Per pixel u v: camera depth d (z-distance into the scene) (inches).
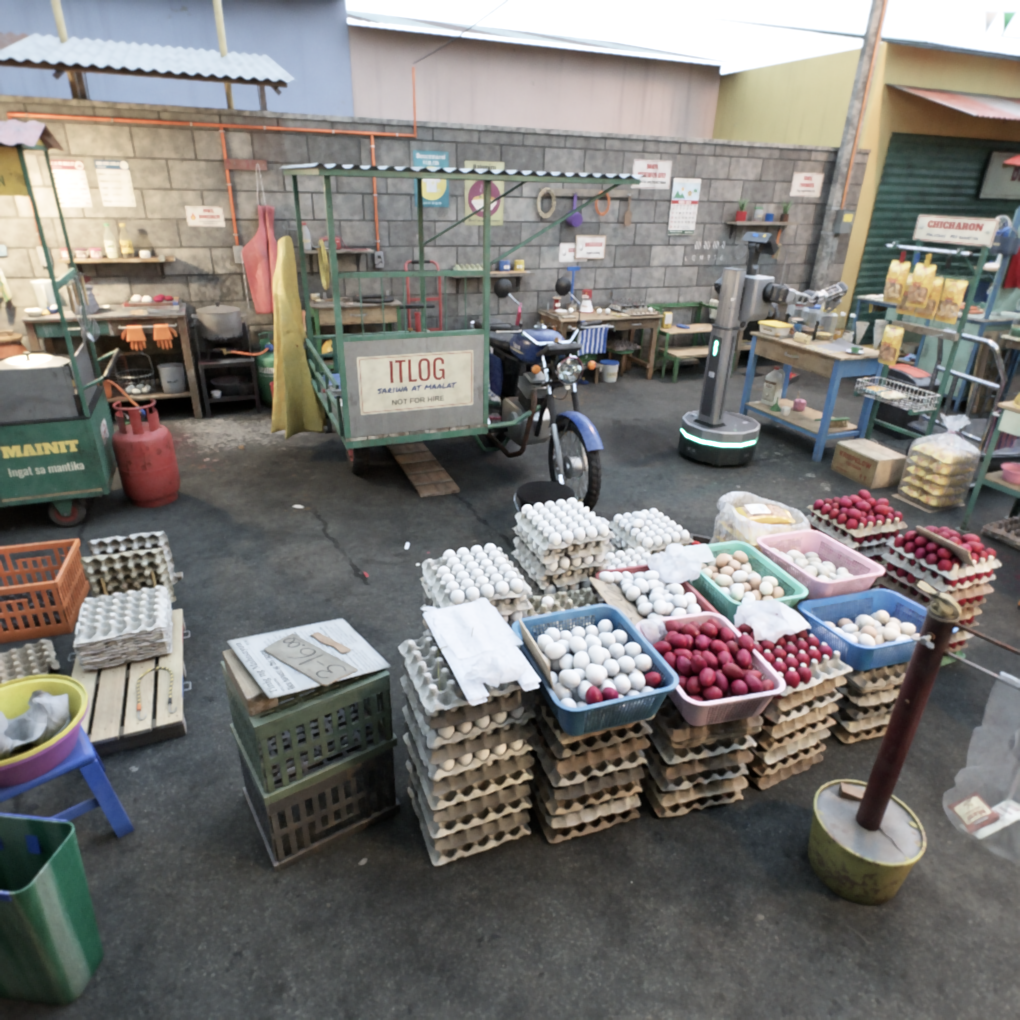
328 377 144.05
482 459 183.34
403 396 141.58
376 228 221.48
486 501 159.26
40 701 69.47
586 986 63.40
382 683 71.98
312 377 180.24
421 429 146.18
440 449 189.30
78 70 149.02
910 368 207.57
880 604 98.17
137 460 145.27
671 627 82.62
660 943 67.20
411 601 120.57
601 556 98.43
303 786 70.44
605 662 72.30
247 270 209.90
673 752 77.18
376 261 225.03
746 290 168.13
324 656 71.92
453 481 166.95
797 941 67.76
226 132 196.19
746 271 170.02
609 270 260.07
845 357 175.68
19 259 189.97
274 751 75.41
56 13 176.35
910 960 66.38
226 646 107.62
